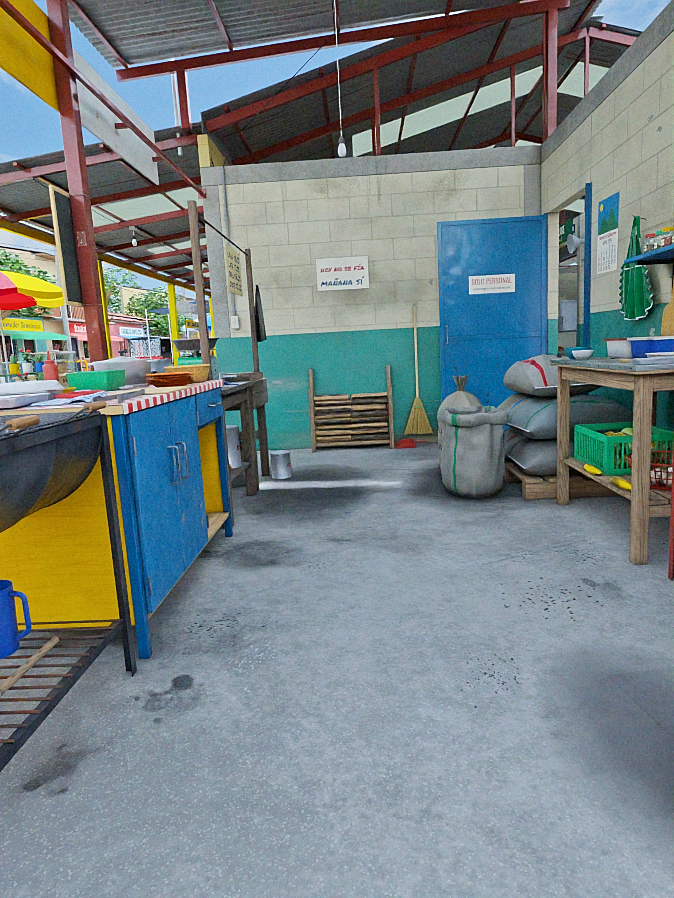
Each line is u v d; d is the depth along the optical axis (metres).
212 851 1.189
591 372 2.910
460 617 2.135
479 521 3.249
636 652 1.839
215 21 4.816
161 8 4.573
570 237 8.290
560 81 7.524
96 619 1.948
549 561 2.619
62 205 3.095
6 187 6.159
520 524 3.159
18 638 1.618
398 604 2.269
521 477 3.699
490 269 5.382
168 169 6.460
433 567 2.623
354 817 1.255
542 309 5.417
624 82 3.716
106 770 1.440
